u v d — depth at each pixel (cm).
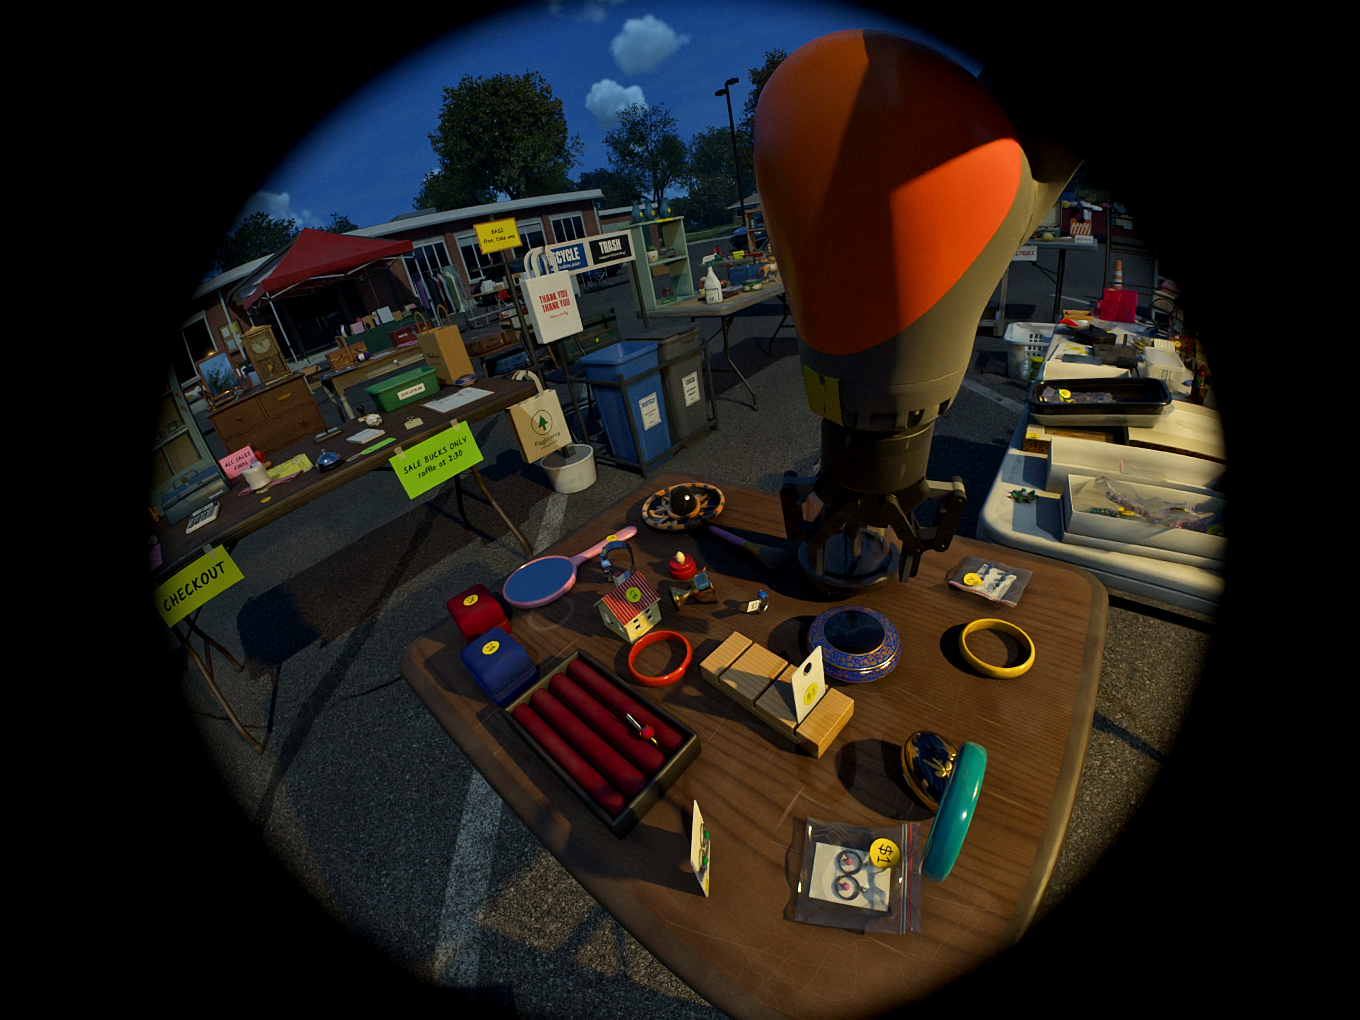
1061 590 51.9
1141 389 75.3
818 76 17.0
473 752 47.9
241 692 164.7
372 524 275.0
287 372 362.2
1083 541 56.7
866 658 45.6
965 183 17.5
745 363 424.4
